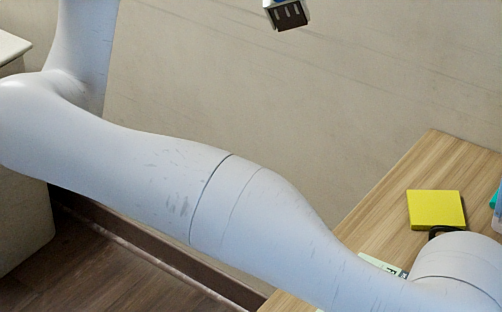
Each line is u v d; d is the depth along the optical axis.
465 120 1.263
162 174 0.671
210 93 1.629
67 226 2.257
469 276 0.612
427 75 1.263
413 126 1.337
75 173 0.697
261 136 1.600
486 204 1.158
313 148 1.522
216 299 2.017
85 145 0.690
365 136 1.419
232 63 1.538
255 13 1.428
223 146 1.697
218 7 1.480
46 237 2.190
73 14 0.737
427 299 0.599
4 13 1.968
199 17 1.527
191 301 2.023
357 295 0.622
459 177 1.208
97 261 2.145
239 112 1.603
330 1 1.306
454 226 1.113
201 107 1.672
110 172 0.685
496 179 1.201
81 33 0.747
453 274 0.615
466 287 0.604
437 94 1.270
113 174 0.684
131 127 1.882
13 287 2.082
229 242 0.655
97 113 0.776
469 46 1.186
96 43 0.753
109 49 0.762
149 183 0.673
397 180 1.207
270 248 0.643
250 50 1.487
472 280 0.610
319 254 0.630
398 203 1.167
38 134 0.700
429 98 1.285
